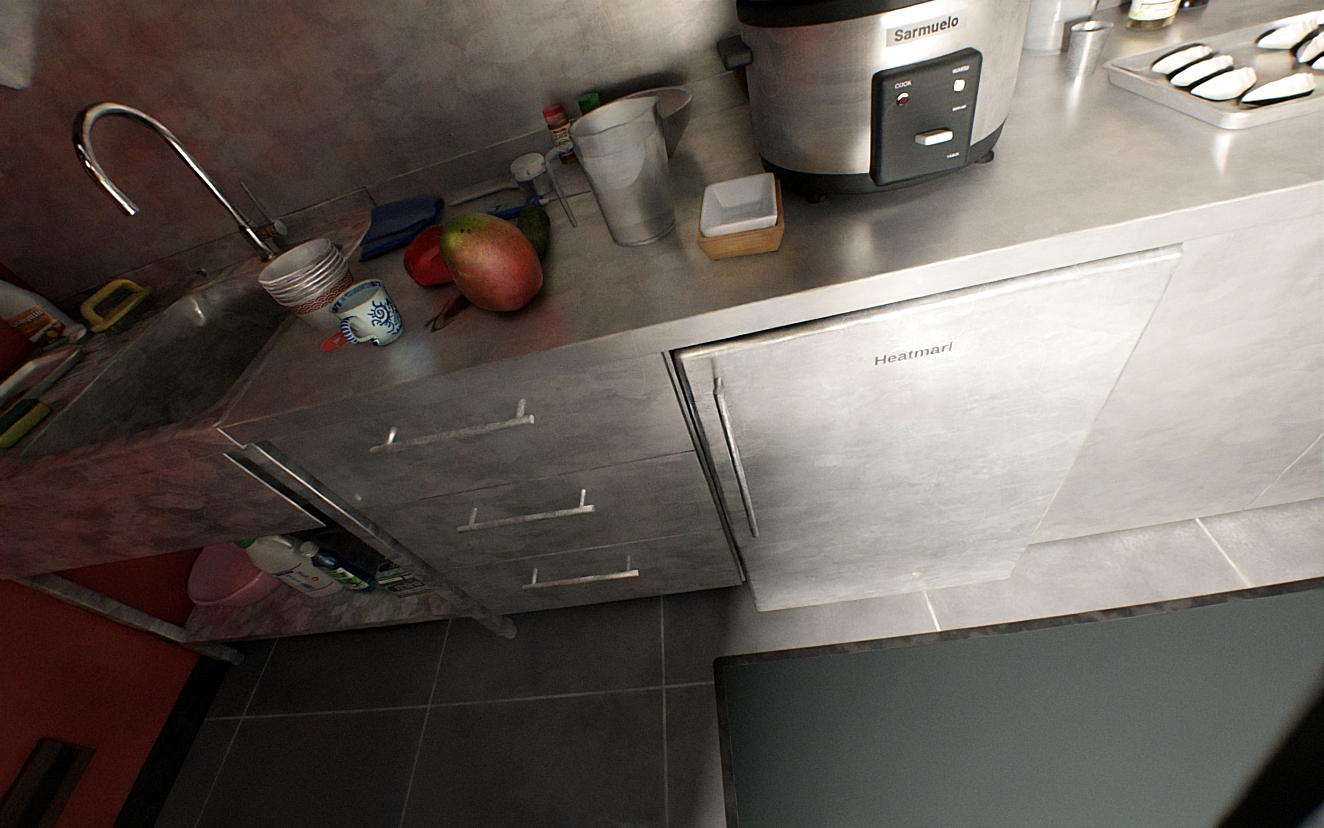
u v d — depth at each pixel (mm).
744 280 565
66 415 867
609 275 650
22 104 900
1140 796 818
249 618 1342
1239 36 626
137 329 1066
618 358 586
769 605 1134
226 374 1176
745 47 575
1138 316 556
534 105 950
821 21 483
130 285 1103
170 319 1078
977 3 456
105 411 927
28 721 1042
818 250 567
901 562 992
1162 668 924
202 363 1127
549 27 860
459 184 1049
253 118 946
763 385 625
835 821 909
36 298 1095
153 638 1320
